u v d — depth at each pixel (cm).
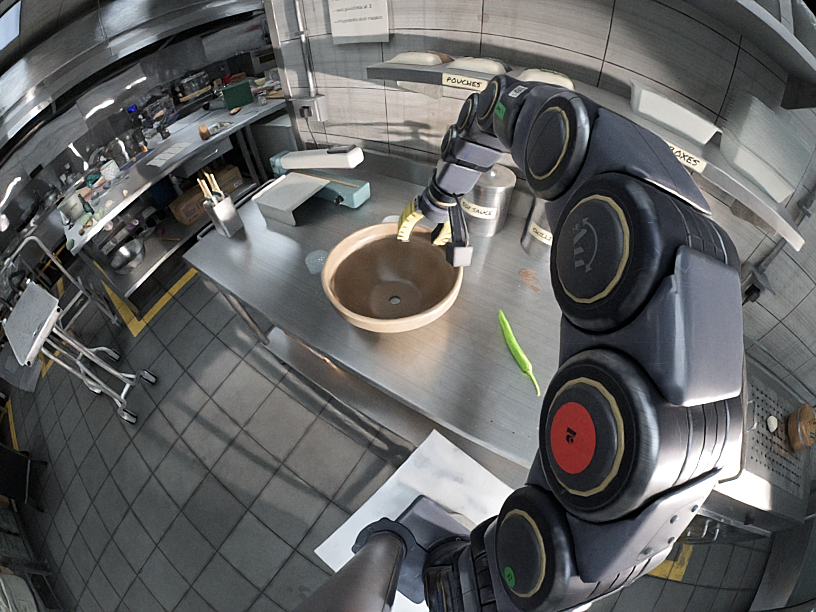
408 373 59.5
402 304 68.1
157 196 225.9
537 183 11.1
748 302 50.8
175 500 112.4
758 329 54.5
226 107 233.2
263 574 95.9
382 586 14.7
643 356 5.9
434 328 65.3
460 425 53.0
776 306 45.5
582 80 48.5
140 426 134.5
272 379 153.1
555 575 6.2
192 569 92.0
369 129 92.9
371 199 94.1
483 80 41.3
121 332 174.7
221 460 127.0
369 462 128.1
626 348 6.5
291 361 132.5
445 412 54.6
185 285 197.3
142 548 92.9
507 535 9.1
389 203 92.3
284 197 87.0
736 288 5.5
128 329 176.0
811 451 28.8
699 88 31.3
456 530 36.1
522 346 61.7
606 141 7.2
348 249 66.2
